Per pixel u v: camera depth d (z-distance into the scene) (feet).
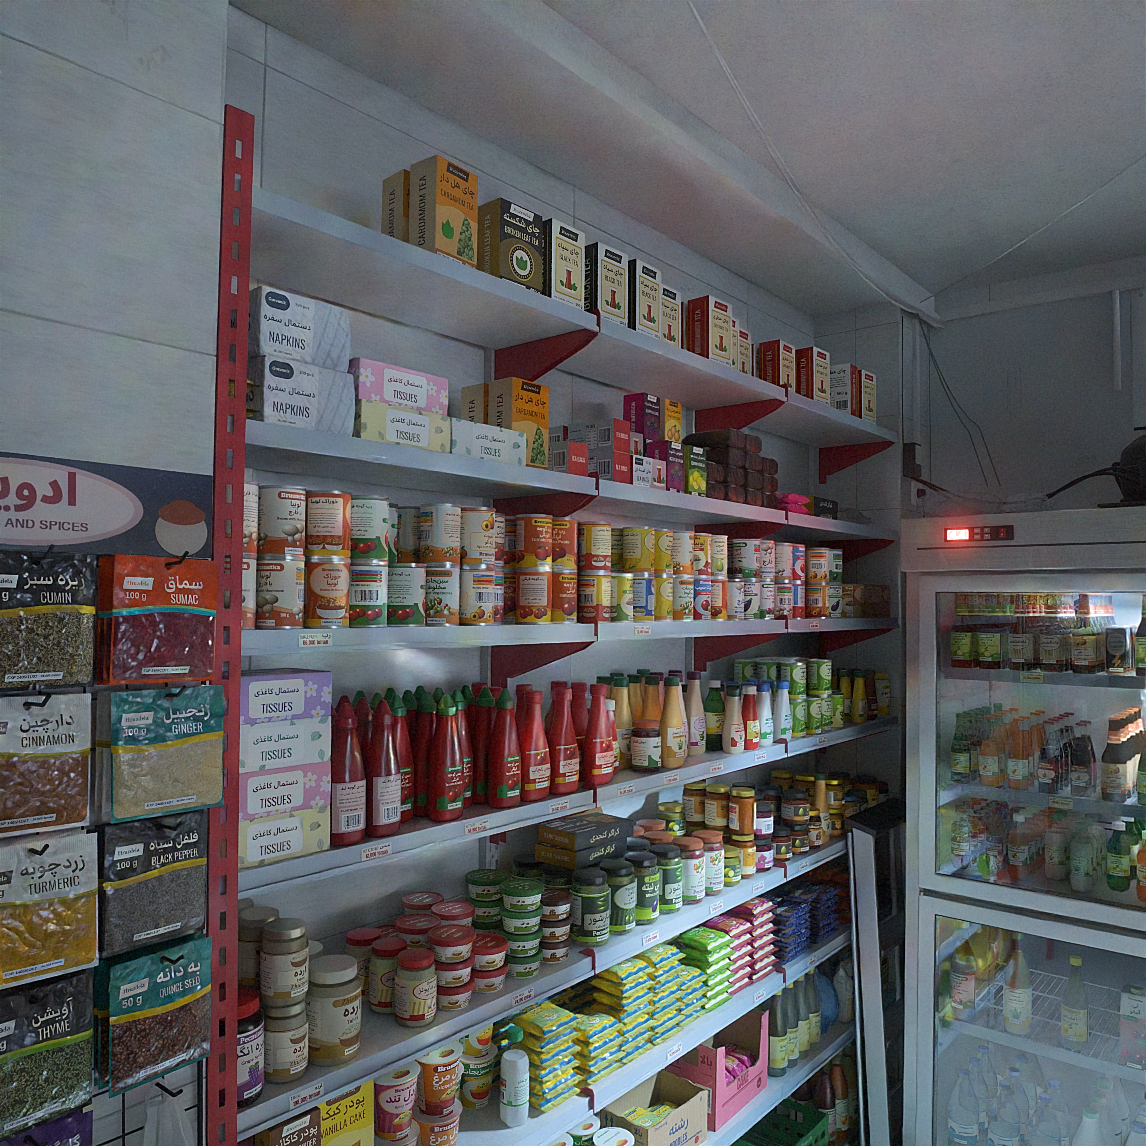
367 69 6.092
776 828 8.634
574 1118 6.071
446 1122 5.284
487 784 5.793
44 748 3.439
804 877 9.928
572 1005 6.994
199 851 3.924
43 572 3.411
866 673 10.194
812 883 9.479
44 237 3.621
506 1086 5.817
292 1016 4.570
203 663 3.886
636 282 6.798
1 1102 3.194
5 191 3.511
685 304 7.790
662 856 7.101
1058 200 8.567
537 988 5.814
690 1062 7.711
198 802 3.821
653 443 7.181
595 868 6.867
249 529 4.399
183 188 4.070
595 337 6.426
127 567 3.641
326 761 4.699
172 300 4.028
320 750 4.672
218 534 4.178
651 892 6.863
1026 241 9.566
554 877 6.632
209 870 4.116
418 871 6.438
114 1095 3.537
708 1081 7.600
